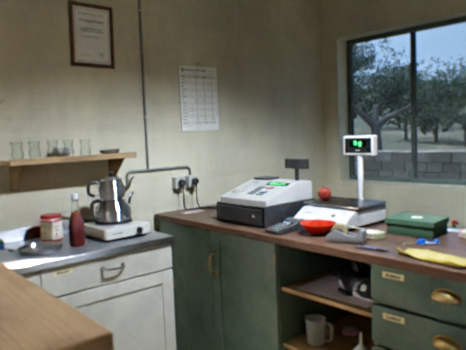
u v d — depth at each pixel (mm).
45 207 2456
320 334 2257
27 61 2375
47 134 2450
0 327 355
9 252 2131
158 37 2856
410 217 2053
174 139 2954
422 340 1634
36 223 2429
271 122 3496
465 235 1922
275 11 3485
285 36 3562
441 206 3195
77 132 2552
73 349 321
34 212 2421
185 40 2982
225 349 2483
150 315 2308
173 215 2762
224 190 3228
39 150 2427
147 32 2806
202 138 3093
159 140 2884
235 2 3236
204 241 2534
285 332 2197
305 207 2358
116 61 2685
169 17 2901
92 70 2595
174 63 2935
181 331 2774
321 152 3878
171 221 2720
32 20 2384
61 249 2149
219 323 2491
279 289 2164
